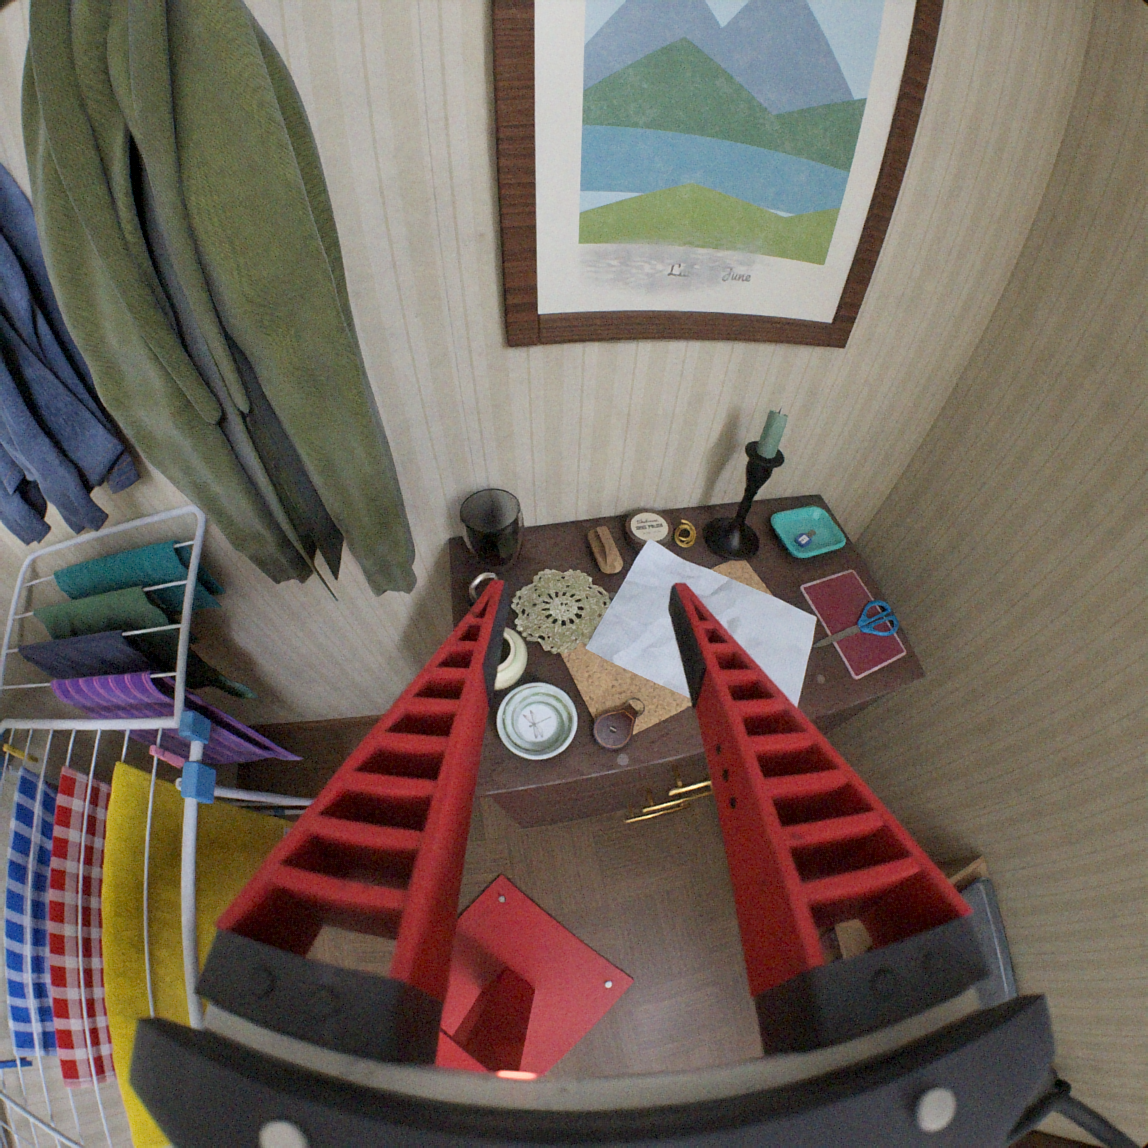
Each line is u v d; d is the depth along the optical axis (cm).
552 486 67.2
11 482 25.3
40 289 22.1
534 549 70.2
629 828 115.0
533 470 63.9
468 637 12.6
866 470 76.8
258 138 14.9
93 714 45.1
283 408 31.4
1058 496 44.5
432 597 84.2
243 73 11.5
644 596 64.9
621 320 45.2
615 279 42.0
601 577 67.3
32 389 23.1
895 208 35.9
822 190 34.2
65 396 27.6
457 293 41.4
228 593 70.8
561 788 60.8
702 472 70.4
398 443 55.3
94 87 7.4
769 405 60.9
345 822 6.7
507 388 52.3
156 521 53.7
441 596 84.5
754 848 7.1
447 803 7.4
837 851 6.9
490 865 108.2
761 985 5.6
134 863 32.6
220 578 67.3
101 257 15.4
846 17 17.4
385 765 8.9
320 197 28.6
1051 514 46.3
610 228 37.3
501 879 105.0
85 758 56.9
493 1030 51.9
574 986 87.9
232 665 91.0
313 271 23.5
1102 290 27.2
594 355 50.7
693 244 39.5
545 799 67.6
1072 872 36.5
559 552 69.9
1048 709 47.8
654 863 108.9
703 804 118.6
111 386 23.4
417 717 9.7
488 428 56.6
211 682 66.2
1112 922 25.1
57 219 12.0
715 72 24.3
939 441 67.6
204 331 23.2
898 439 70.8
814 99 25.7
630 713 53.9
